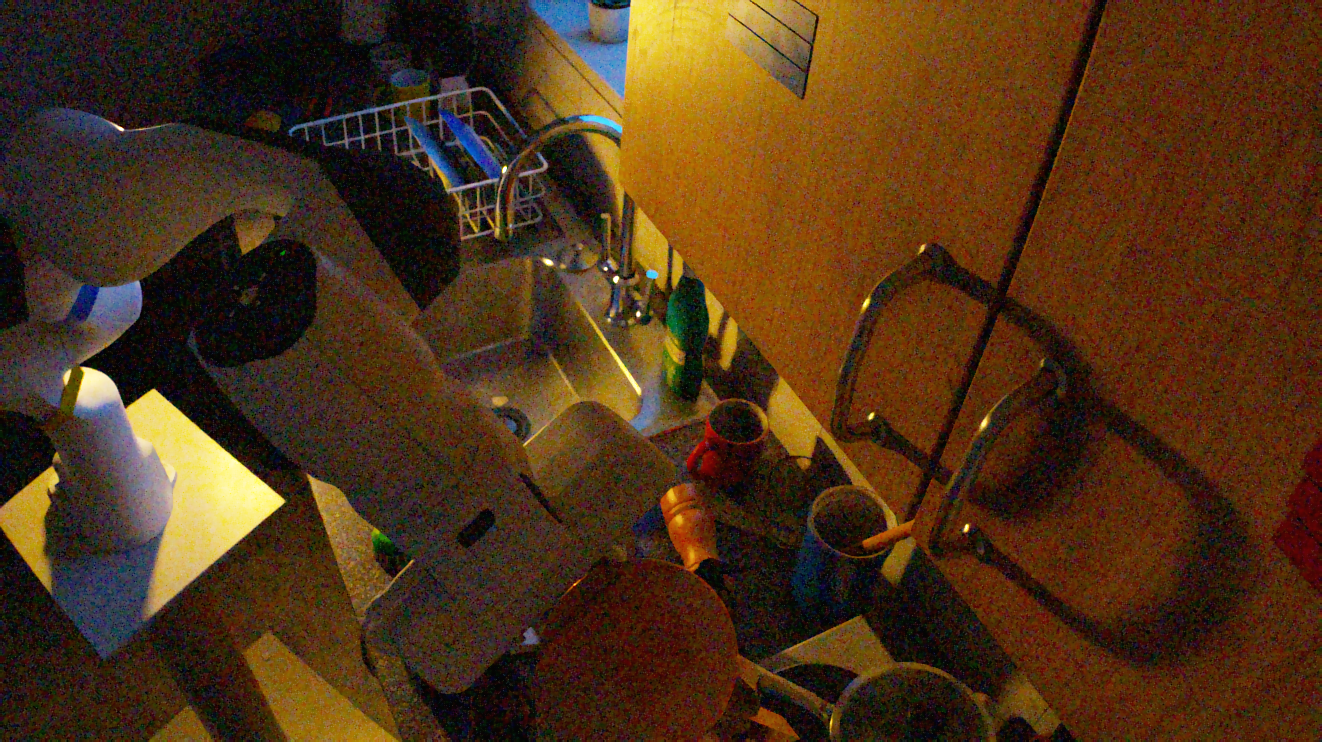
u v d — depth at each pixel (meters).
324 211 0.498
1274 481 0.340
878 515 1.085
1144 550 0.415
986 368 0.488
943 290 0.503
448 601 0.532
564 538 0.465
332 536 1.139
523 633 0.579
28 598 1.946
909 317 0.535
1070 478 0.451
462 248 1.579
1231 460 0.359
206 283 2.827
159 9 2.301
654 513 1.215
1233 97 0.315
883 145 0.514
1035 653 0.504
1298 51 0.281
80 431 1.026
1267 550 0.349
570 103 1.682
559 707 0.570
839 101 0.537
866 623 1.033
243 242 1.539
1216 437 0.364
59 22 2.150
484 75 2.019
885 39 0.486
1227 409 0.356
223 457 1.296
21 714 1.723
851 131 0.535
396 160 0.520
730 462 1.208
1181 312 0.367
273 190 0.561
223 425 0.461
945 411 0.528
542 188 1.589
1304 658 0.335
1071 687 0.482
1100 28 0.363
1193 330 0.363
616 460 0.553
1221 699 0.384
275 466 0.479
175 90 2.478
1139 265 0.381
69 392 0.991
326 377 0.404
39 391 0.947
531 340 1.660
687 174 0.724
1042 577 0.486
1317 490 0.319
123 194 0.564
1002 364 0.476
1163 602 0.410
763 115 0.610
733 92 0.634
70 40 2.202
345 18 1.997
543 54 1.735
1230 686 0.378
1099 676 0.460
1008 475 0.493
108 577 1.124
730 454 1.198
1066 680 0.485
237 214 1.595
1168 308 0.373
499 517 0.466
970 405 0.507
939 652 1.095
